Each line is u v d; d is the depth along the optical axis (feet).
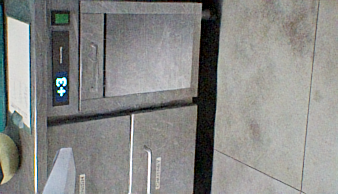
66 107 5.100
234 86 6.317
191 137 6.271
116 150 5.575
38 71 4.787
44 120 4.916
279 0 5.580
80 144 5.265
